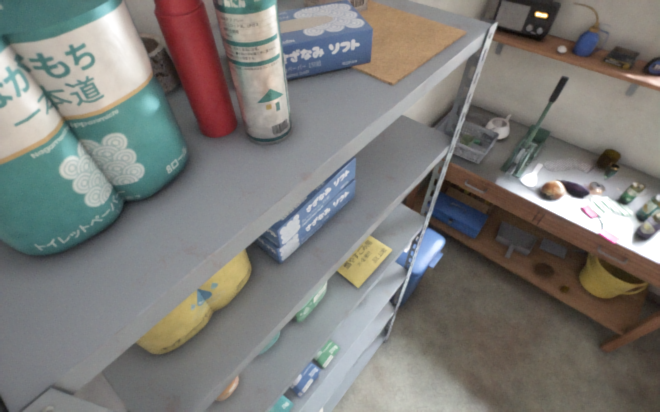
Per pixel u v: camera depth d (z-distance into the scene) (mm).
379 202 761
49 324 314
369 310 1335
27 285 339
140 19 591
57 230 331
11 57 253
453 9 1508
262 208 394
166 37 372
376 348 1944
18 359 295
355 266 1028
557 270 2090
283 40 523
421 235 1198
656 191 1707
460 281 2300
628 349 2009
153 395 529
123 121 330
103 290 334
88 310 321
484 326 2109
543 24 1590
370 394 1889
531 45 1631
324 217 708
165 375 547
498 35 1700
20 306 325
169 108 385
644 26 1463
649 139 1690
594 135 1839
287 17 570
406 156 851
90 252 361
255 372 866
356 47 552
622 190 1716
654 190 1712
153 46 548
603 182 1752
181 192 412
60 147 301
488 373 1944
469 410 1832
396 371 1960
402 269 1443
